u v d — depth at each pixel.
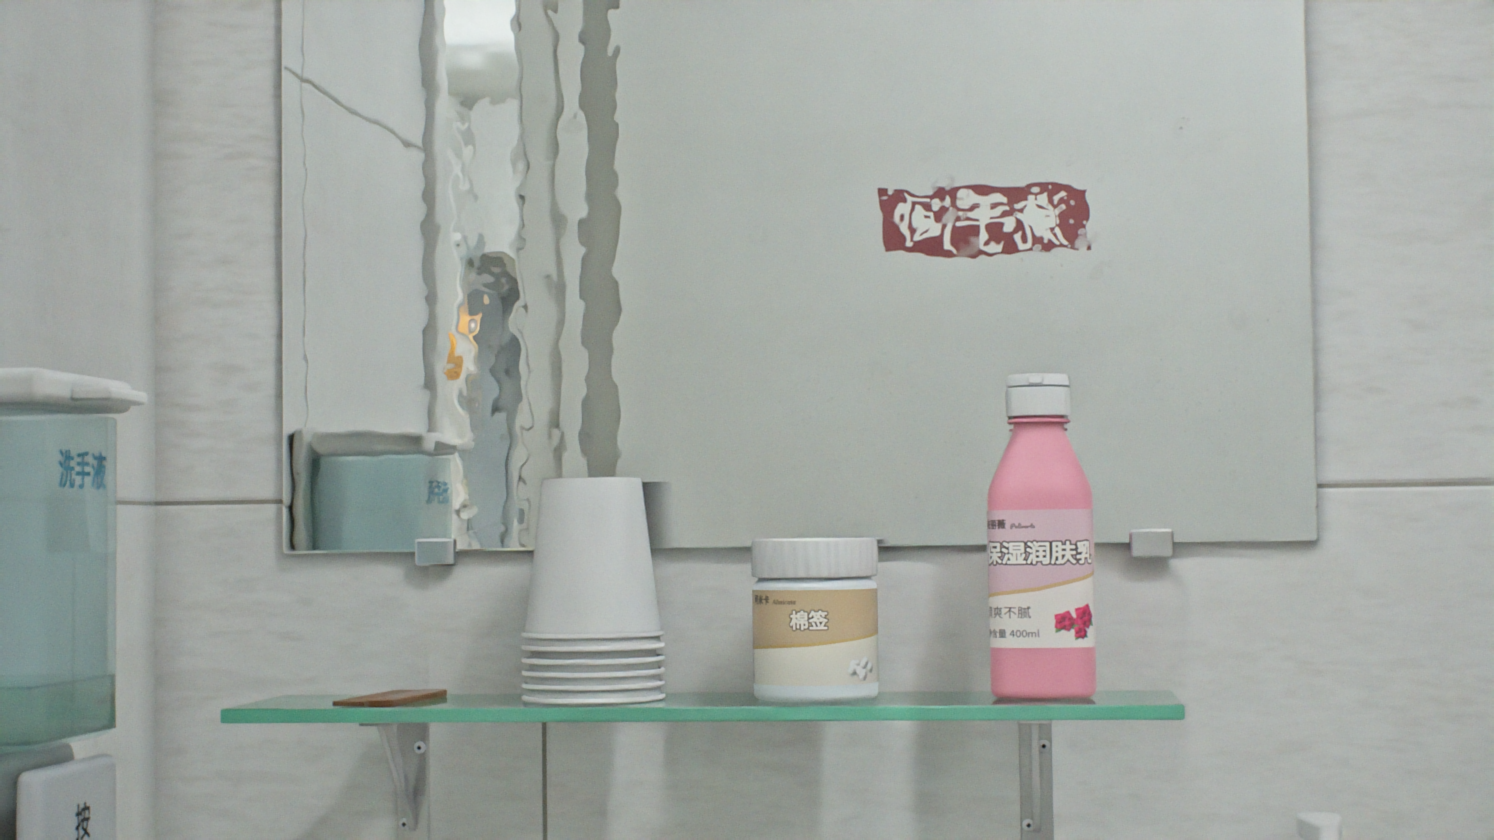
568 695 1.242
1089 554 1.236
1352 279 1.299
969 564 1.316
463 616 1.348
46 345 1.228
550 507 1.262
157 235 1.381
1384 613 1.288
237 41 1.381
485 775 1.342
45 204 1.230
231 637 1.364
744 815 1.324
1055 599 1.230
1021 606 1.233
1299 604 1.294
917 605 1.318
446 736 1.346
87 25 1.289
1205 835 1.293
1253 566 1.298
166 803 1.363
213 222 1.377
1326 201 1.303
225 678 1.363
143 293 1.362
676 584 1.335
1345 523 1.293
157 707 1.367
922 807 1.312
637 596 1.256
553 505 1.261
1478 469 1.286
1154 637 1.302
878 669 1.259
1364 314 1.297
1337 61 1.306
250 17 1.381
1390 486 1.291
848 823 1.317
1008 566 1.236
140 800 1.343
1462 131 1.296
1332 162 1.303
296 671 1.358
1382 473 1.292
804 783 1.321
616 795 1.333
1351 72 1.305
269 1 1.380
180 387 1.375
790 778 1.322
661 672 1.268
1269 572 1.296
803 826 1.320
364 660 1.354
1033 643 1.231
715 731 1.328
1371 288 1.298
